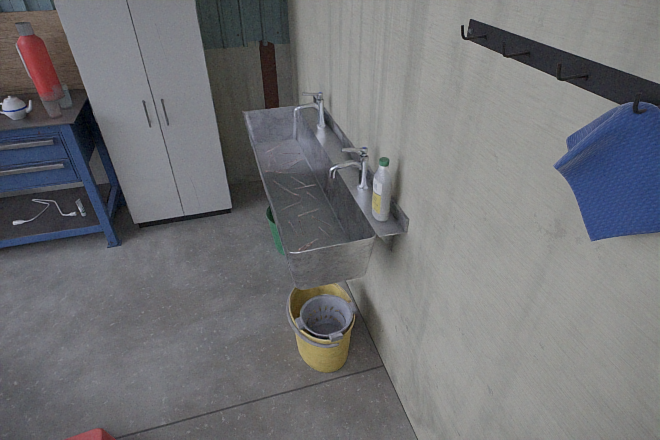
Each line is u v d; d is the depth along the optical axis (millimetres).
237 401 1724
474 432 1141
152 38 2061
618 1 544
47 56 2179
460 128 951
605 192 552
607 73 572
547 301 772
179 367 1854
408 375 1579
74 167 2201
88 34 1974
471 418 1144
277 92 2830
